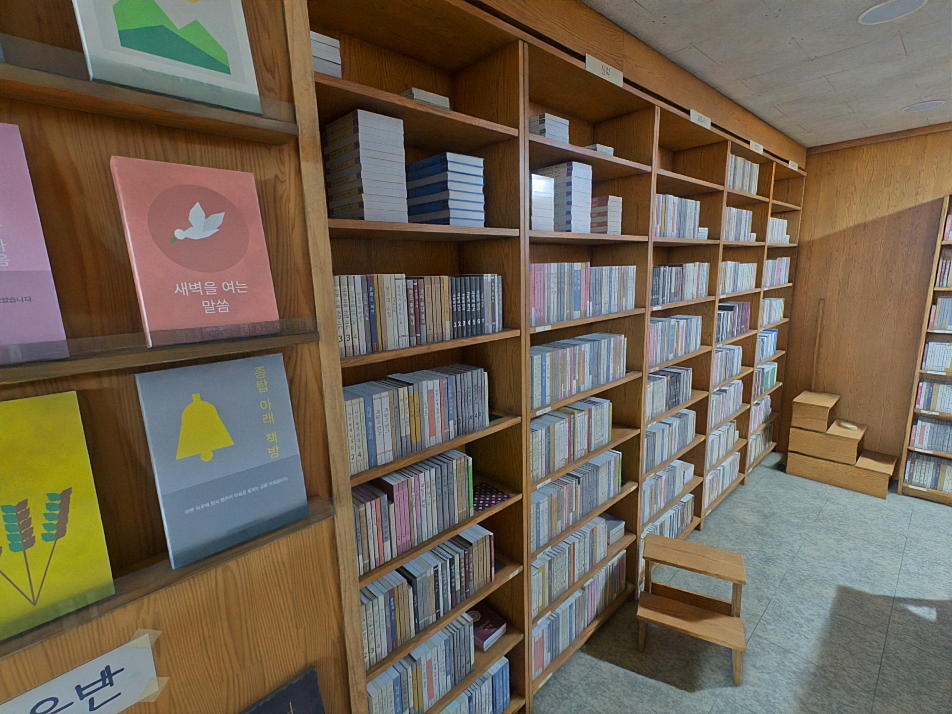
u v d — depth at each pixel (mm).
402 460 1290
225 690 546
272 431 516
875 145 3608
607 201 1989
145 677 486
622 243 2241
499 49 1469
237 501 488
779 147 3374
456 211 1372
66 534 399
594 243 2224
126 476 454
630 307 2155
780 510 3379
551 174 1834
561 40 1563
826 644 2217
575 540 2046
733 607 2216
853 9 1752
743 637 2014
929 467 3449
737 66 2205
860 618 2372
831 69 2291
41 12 381
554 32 1534
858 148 3680
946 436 3359
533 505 1792
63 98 372
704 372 2948
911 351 3632
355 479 1189
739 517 3297
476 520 1535
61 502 398
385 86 1461
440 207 1372
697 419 3027
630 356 2300
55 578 393
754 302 3502
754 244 3230
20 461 384
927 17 1841
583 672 2084
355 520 1231
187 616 507
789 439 3897
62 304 407
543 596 1914
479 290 1453
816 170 3884
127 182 409
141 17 394
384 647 1351
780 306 3987
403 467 1420
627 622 2362
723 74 2291
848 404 3962
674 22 1782
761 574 2703
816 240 3951
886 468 3537
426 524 1411
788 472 3940
